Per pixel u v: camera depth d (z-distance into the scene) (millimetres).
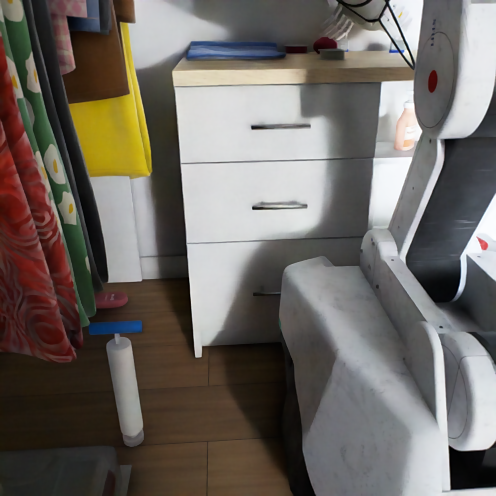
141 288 1691
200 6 1383
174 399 1199
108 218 1623
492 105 611
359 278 972
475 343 631
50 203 433
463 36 584
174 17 1391
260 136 1068
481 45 584
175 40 1417
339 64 1070
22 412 1165
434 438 616
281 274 1225
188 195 1116
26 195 411
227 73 994
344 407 752
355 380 729
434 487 623
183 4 1378
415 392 677
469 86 595
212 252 1185
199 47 1371
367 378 712
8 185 386
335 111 1054
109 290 1681
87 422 1134
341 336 797
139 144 973
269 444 1069
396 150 1407
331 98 1042
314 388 835
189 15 1391
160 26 1398
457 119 623
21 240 405
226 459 1034
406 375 709
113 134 989
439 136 665
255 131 1062
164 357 1347
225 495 957
